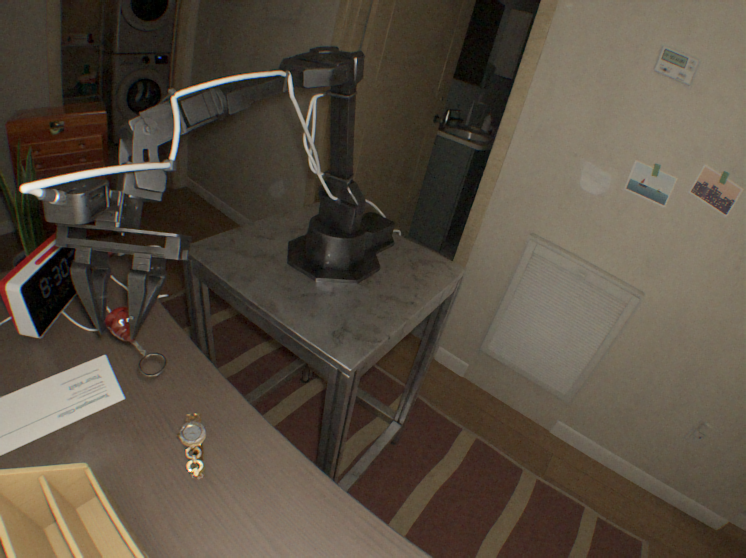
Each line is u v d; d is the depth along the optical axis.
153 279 0.341
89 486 0.259
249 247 0.775
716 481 1.178
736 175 0.873
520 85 1.143
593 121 1.071
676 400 1.203
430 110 2.213
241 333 1.585
